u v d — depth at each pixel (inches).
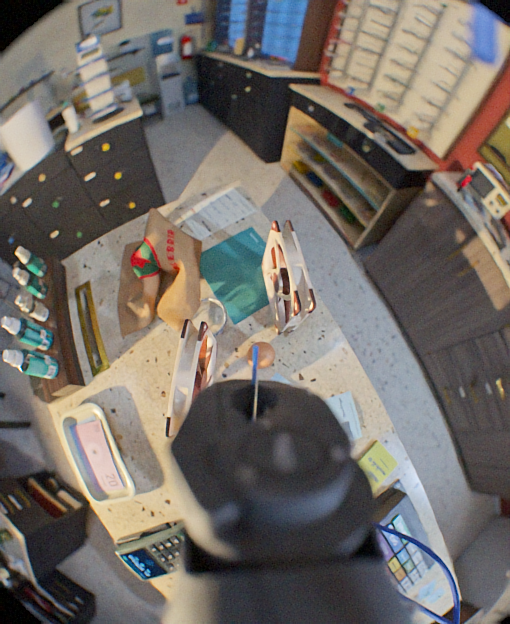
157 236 13.41
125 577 26.34
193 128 79.51
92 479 10.83
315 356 15.92
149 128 79.08
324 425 3.19
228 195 19.75
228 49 46.41
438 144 31.02
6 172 20.59
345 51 29.67
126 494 10.93
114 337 14.67
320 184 65.85
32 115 13.79
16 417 36.21
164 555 8.63
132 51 38.26
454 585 2.49
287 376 15.29
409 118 32.52
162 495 11.67
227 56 46.36
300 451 2.52
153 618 19.60
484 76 10.59
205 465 2.10
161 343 15.01
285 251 11.69
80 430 11.90
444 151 30.16
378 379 52.85
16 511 12.07
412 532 10.51
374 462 13.54
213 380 14.68
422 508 12.56
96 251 16.64
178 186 65.76
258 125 58.06
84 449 11.49
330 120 40.80
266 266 16.31
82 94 42.67
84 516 28.94
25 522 11.77
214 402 3.72
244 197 19.85
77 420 12.14
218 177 68.46
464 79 14.84
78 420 12.16
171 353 14.89
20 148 16.89
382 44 21.28
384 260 50.63
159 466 12.36
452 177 28.80
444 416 51.19
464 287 33.24
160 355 14.75
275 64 41.56
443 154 30.81
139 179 44.88
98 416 12.57
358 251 64.20
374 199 47.24
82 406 12.20
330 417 3.46
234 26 43.32
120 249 16.92
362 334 56.08
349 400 15.12
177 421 9.47
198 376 11.31
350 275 61.12
